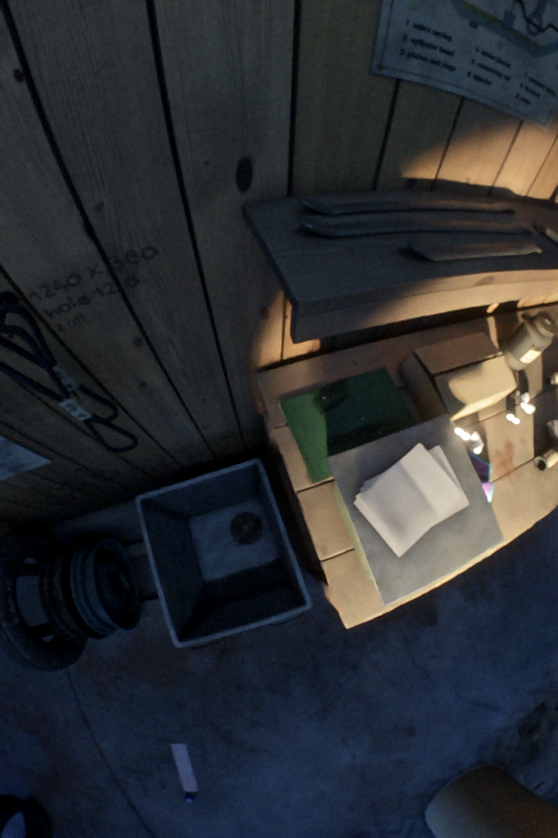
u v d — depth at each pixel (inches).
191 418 37.01
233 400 36.41
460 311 33.63
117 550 50.41
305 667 48.21
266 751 41.30
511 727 39.47
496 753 37.04
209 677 47.09
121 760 38.07
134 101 7.96
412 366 28.32
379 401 29.86
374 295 12.88
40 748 35.81
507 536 25.03
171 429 37.52
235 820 33.37
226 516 57.02
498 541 18.59
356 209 14.45
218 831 31.55
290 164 13.59
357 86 9.53
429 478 20.32
